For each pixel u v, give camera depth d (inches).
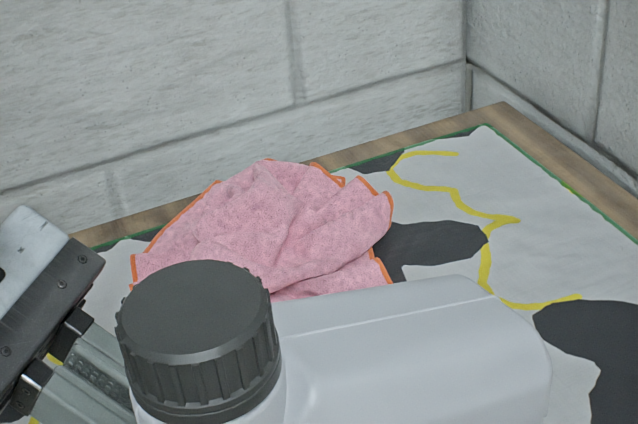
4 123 28.91
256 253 23.62
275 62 32.12
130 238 27.00
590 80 28.33
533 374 10.78
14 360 13.48
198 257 23.14
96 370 14.92
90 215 32.25
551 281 23.56
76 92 29.45
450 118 31.53
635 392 19.93
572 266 24.00
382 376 9.25
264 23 31.09
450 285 11.43
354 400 8.97
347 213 25.05
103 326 23.62
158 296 8.44
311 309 10.06
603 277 23.48
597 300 22.74
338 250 24.35
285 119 33.68
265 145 33.89
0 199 30.43
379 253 25.29
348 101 34.47
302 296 23.59
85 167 31.19
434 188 27.82
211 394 7.99
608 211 26.02
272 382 8.45
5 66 27.90
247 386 8.13
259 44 31.45
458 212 26.62
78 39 28.50
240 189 25.97
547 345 21.55
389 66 34.33
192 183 33.40
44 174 30.53
